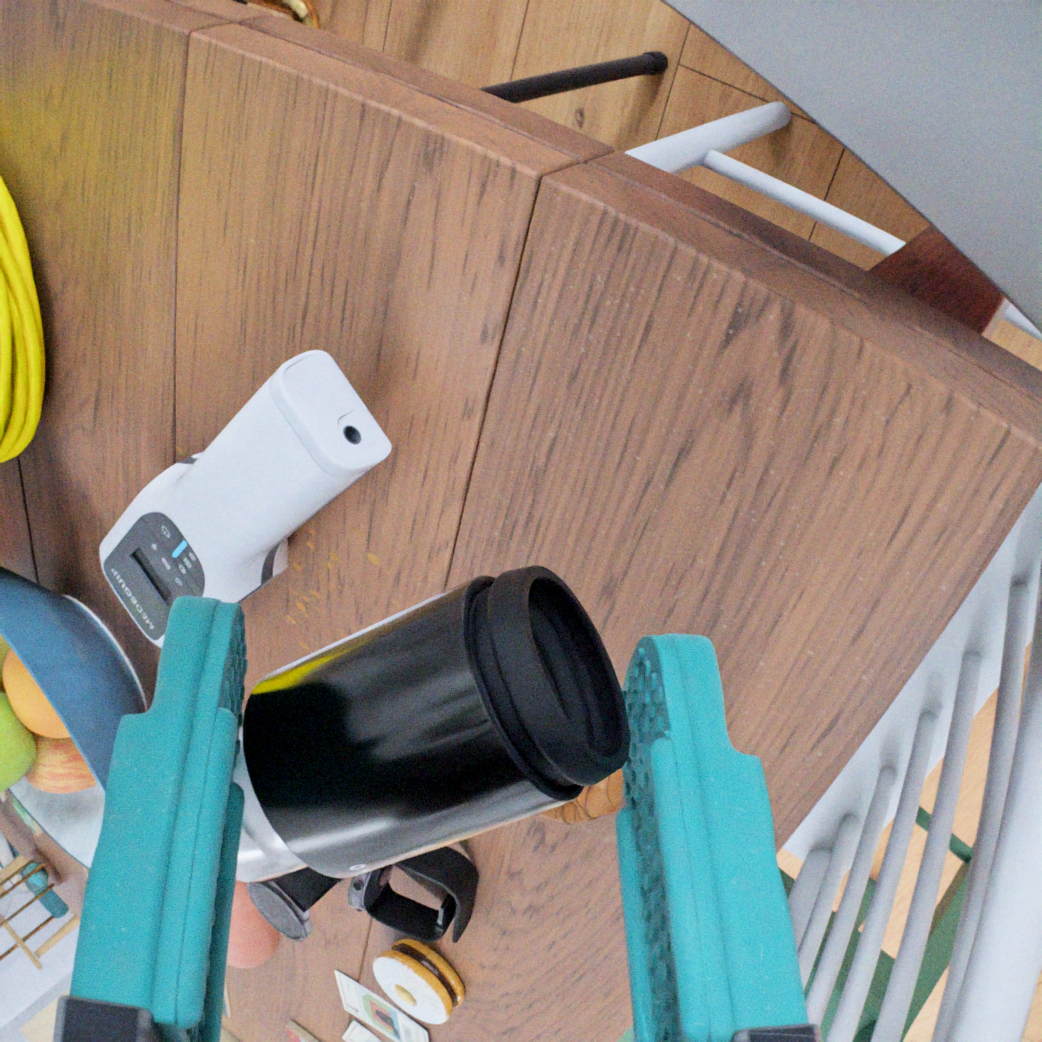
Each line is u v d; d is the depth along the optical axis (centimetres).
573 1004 53.0
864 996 48.3
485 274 32.9
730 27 29.8
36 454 60.6
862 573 29.7
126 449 52.8
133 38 37.3
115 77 39.2
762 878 13.8
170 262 42.7
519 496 36.8
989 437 25.3
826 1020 86.4
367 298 36.6
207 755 13.9
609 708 17.8
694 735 15.4
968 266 45.6
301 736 16.2
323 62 34.4
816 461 28.9
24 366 50.6
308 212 36.3
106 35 38.2
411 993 59.2
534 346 33.1
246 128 36.1
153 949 11.7
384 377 38.1
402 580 43.4
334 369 35.3
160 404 48.5
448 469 38.4
